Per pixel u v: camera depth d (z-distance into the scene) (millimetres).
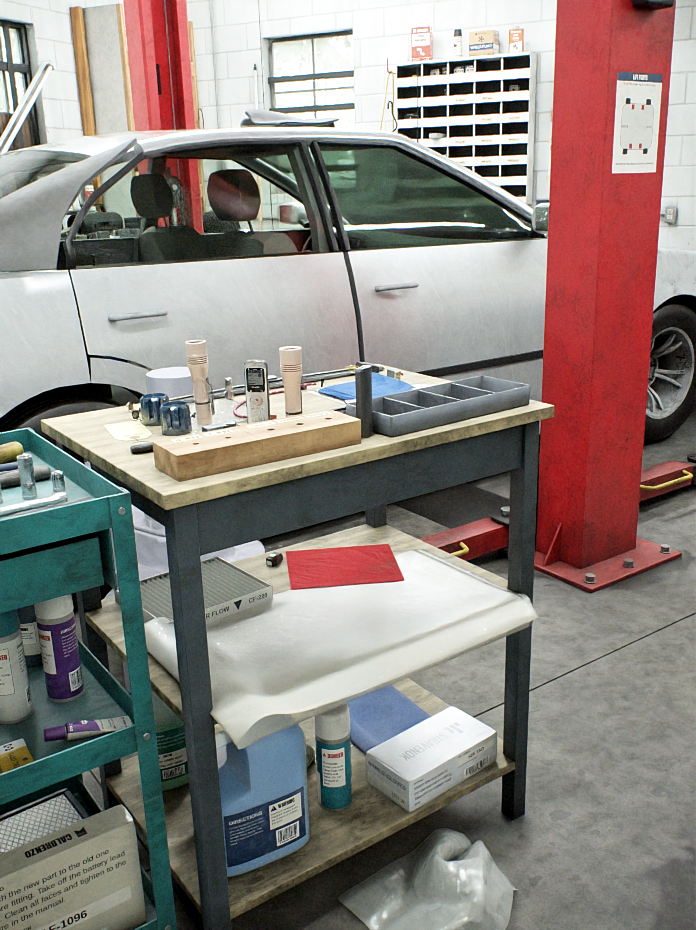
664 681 2315
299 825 1550
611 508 2967
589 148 2595
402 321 3213
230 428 1345
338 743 1620
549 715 2183
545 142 6666
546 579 2919
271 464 1295
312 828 1619
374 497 1424
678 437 4439
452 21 6696
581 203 2656
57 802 1669
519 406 1576
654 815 1833
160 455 1270
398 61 6947
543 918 1587
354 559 1861
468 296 3381
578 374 2794
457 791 1706
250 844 1502
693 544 3160
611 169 2593
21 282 2499
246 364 1463
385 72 7013
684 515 3429
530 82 6430
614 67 2505
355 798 1695
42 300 2523
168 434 1458
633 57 2539
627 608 2709
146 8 4748
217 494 1226
